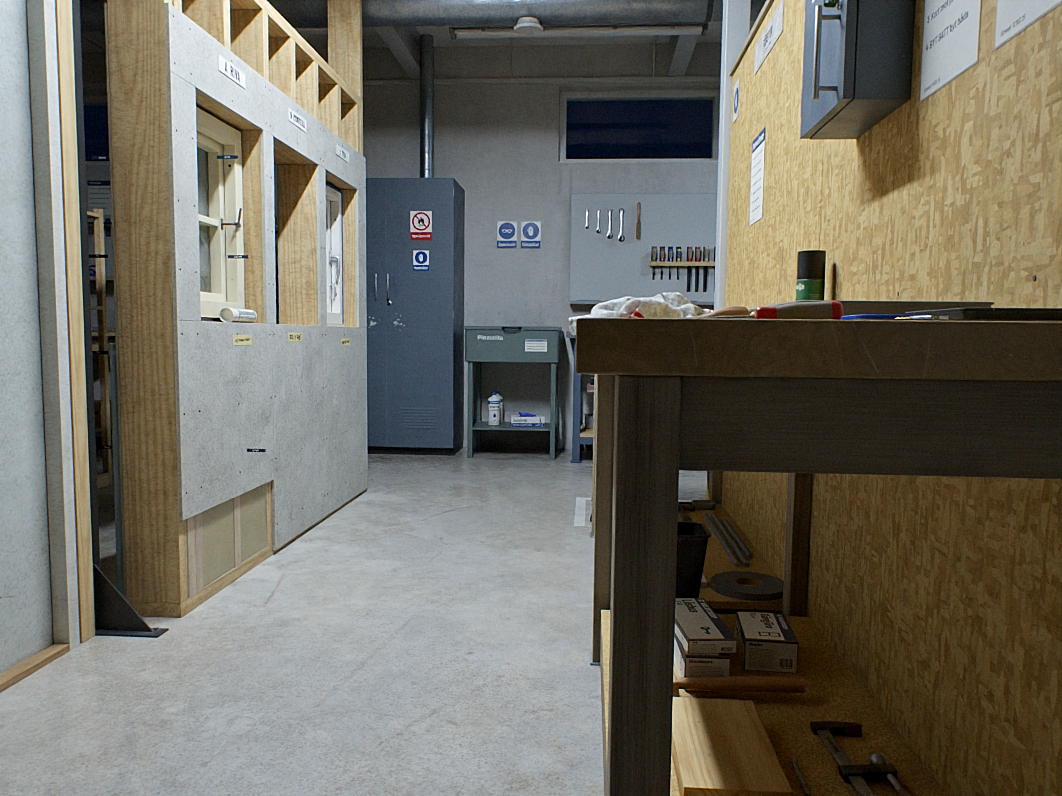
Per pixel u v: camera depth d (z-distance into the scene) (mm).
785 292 2347
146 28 2280
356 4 4148
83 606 2222
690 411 577
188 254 2406
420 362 5648
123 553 2422
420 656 2156
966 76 1228
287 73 3233
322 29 4820
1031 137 1042
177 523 2401
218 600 2588
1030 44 1049
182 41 2349
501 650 2203
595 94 5984
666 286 5939
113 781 1542
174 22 2303
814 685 1633
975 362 539
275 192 6120
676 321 551
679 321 551
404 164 6031
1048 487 990
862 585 1650
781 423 573
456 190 5647
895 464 569
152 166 2313
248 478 2858
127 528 2414
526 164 5966
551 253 6009
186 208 2389
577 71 5882
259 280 2986
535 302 6049
